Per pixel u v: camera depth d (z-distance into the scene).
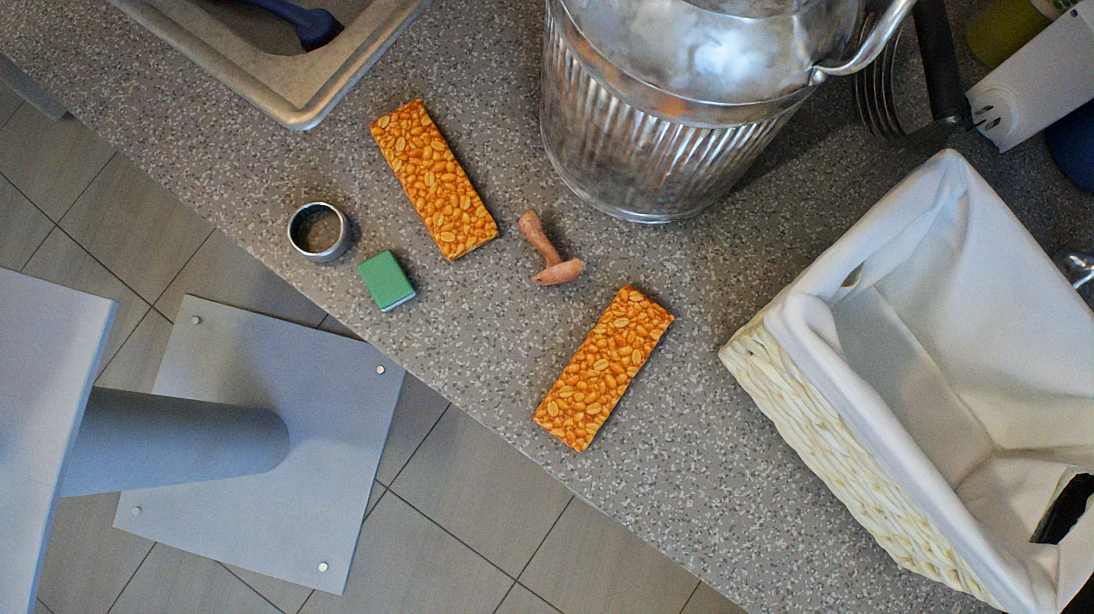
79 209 1.289
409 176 0.433
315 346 1.290
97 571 1.173
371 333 0.426
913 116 0.504
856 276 0.366
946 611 0.438
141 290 1.278
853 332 0.452
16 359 0.467
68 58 0.433
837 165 0.487
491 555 1.272
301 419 1.262
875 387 0.445
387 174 0.446
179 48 0.442
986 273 0.358
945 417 0.441
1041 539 0.451
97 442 0.643
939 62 0.402
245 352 1.271
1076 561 0.309
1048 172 0.512
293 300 1.312
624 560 1.299
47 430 0.462
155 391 1.236
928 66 0.408
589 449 0.429
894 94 0.506
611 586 1.287
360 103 0.453
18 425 0.459
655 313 0.436
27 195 1.280
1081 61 0.395
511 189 0.454
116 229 1.292
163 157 0.430
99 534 1.186
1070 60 0.403
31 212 1.275
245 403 1.254
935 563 0.370
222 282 1.301
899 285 0.422
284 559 1.213
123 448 0.693
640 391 0.440
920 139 0.433
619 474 0.429
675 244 0.461
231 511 1.216
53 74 0.430
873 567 0.437
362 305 0.428
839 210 0.481
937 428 0.441
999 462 0.405
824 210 0.479
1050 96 0.432
